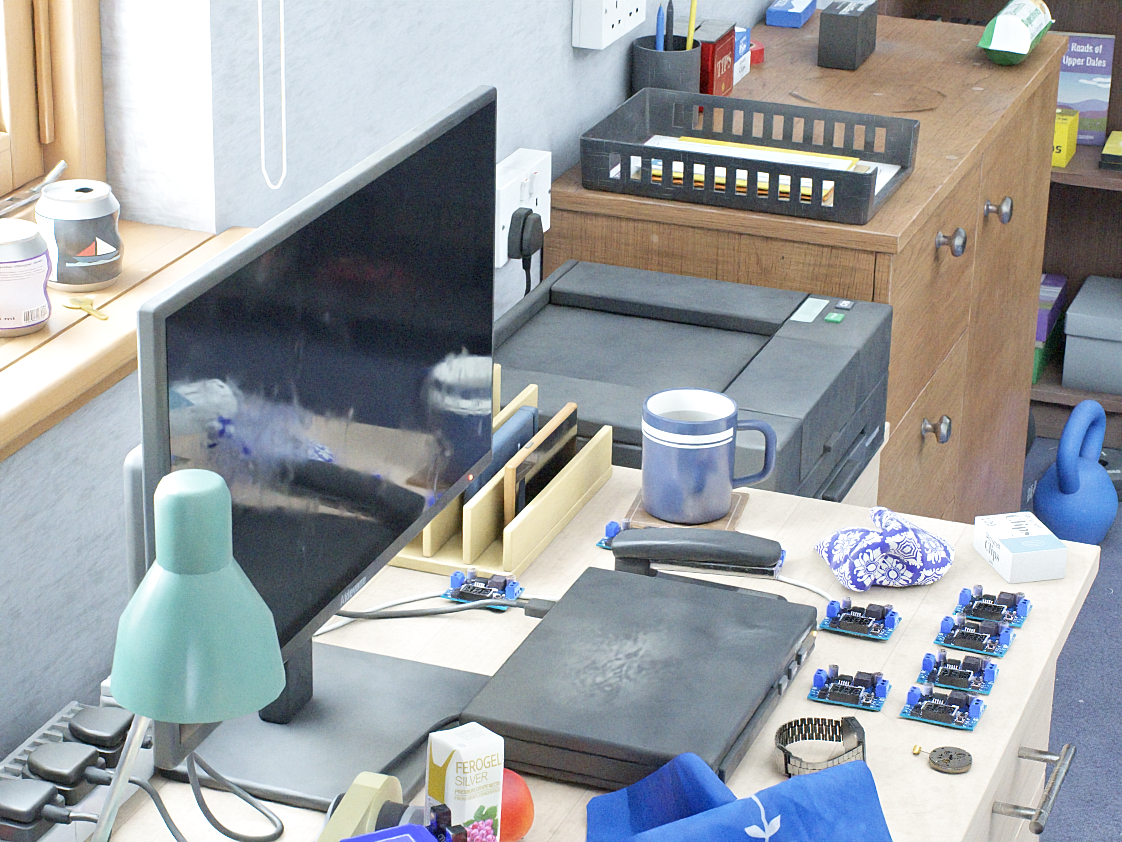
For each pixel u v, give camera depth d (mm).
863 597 2263
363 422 1955
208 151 2309
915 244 3056
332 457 1913
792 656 2099
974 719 2067
